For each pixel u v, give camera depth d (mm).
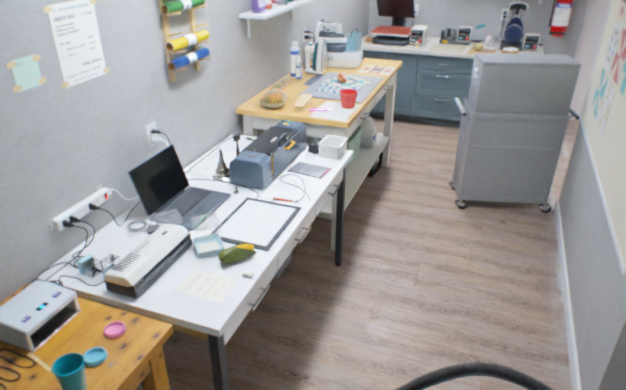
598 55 3070
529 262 3161
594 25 4962
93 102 1951
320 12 4133
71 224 1855
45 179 1797
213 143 2867
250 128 3080
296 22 3697
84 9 1829
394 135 5039
